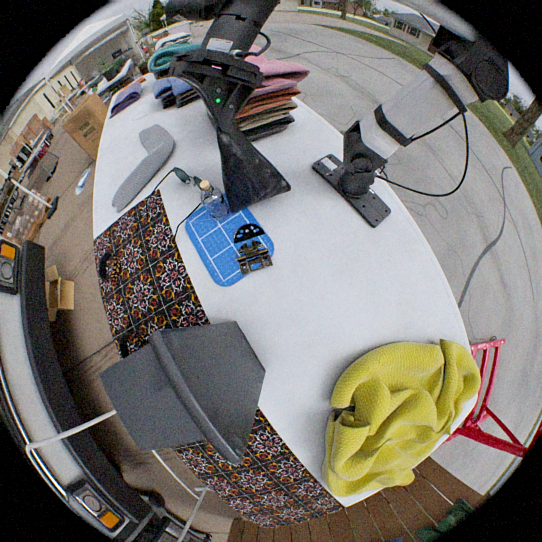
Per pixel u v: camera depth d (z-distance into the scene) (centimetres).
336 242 35.9
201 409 9.3
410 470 21.0
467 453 60.8
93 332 102.9
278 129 41.3
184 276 35.0
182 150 42.5
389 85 168.7
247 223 36.0
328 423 26.8
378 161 25.1
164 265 35.6
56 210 134.0
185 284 34.6
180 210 38.2
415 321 32.1
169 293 34.3
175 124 45.8
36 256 62.5
